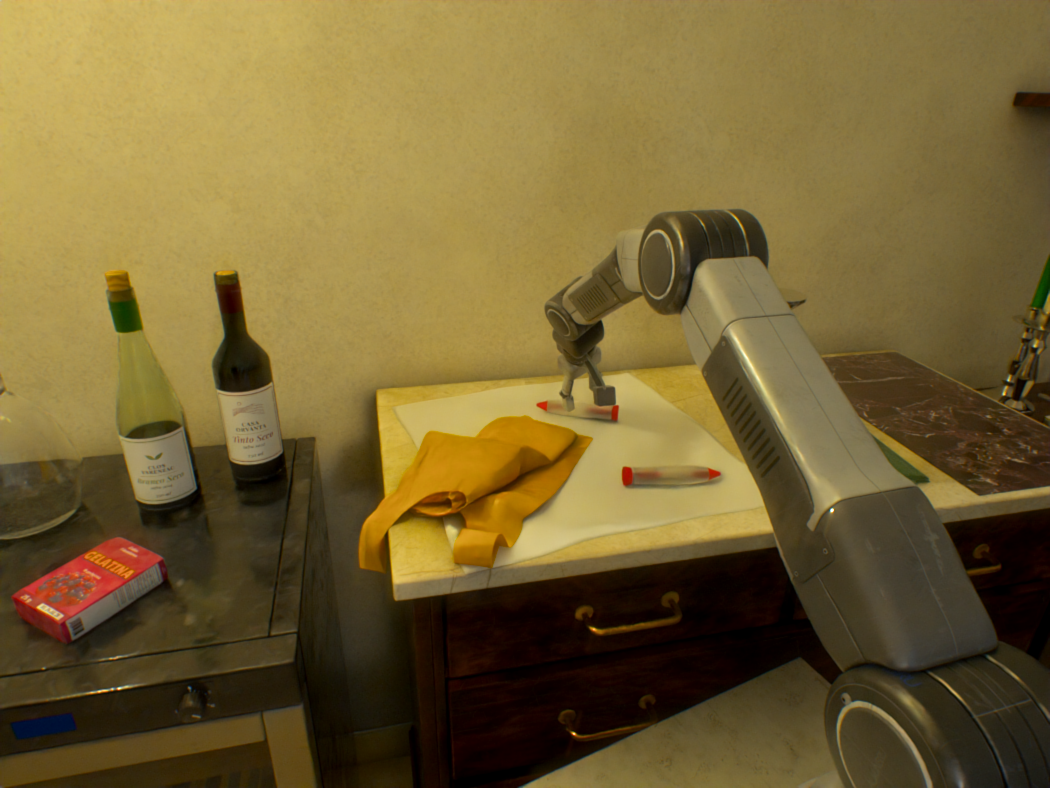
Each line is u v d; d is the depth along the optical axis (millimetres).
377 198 1009
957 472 906
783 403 433
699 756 736
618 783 706
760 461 448
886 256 1254
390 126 972
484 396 1100
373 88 947
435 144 996
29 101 865
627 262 613
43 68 854
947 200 1233
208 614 731
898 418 1049
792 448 419
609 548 749
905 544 377
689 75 1037
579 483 868
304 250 1017
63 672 658
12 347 982
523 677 828
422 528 777
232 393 899
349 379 1119
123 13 849
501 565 719
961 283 1319
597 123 1036
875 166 1172
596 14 972
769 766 726
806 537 404
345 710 1228
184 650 686
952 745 318
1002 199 1259
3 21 826
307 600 807
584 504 825
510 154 1026
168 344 1030
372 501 1226
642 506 823
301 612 745
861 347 1329
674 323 1212
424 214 1034
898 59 1101
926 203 1226
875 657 364
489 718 842
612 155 1061
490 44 957
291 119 940
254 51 897
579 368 897
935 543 381
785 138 1114
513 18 950
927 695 336
